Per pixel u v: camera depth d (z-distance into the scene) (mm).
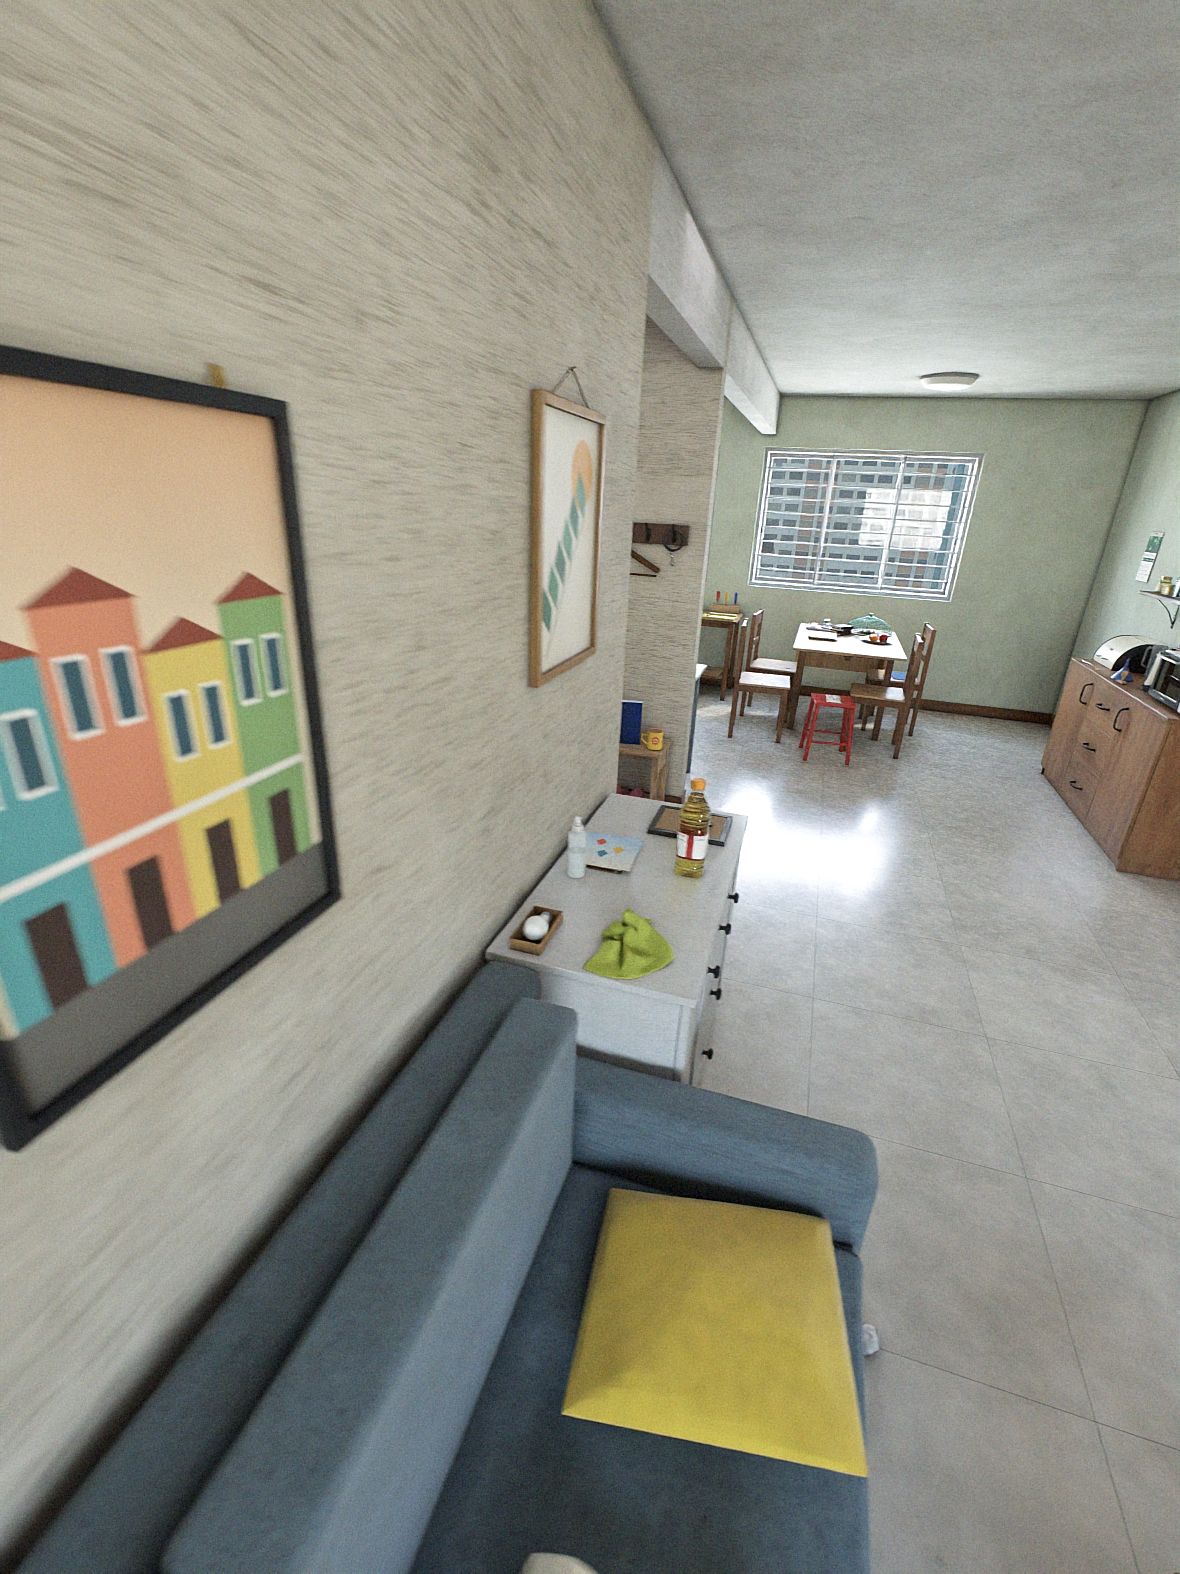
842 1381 1024
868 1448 1394
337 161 810
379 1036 1219
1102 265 2640
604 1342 1076
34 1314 674
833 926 3134
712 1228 1251
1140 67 1487
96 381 571
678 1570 915
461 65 1006
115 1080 719
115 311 598
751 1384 1008
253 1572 615
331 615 925
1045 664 6251
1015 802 4608
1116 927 3239
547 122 1279
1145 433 5382
